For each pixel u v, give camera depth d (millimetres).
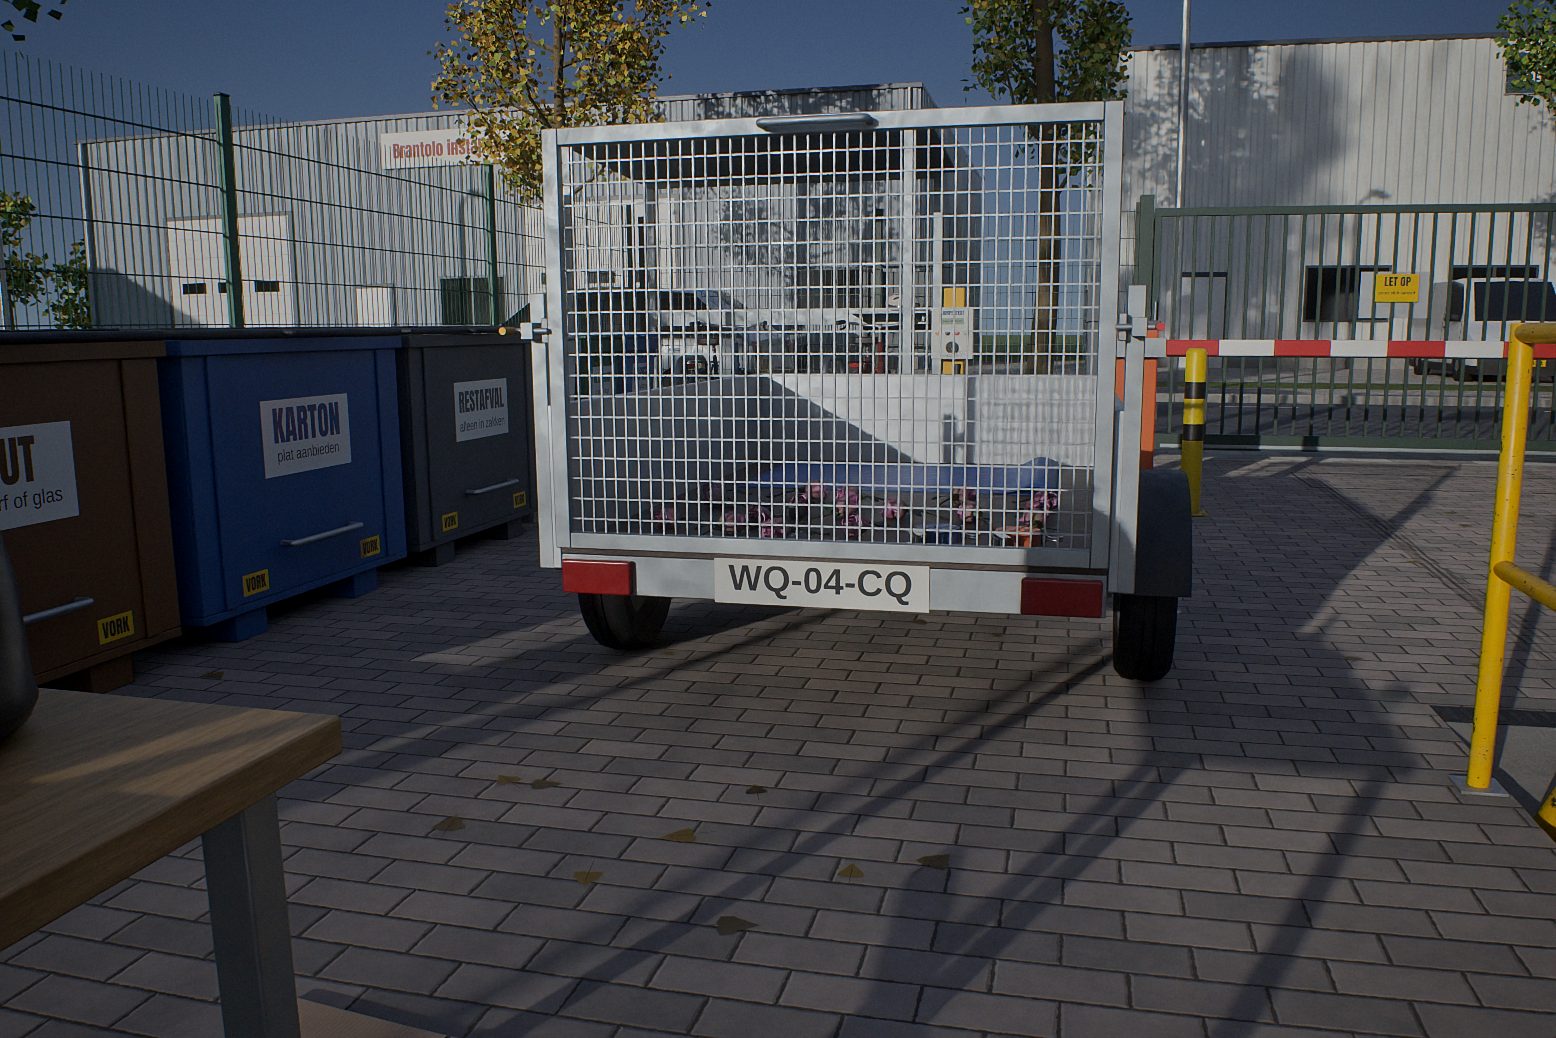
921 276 9423
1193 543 5535
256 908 822
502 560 5253
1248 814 2446
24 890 595
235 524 3799
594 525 2895
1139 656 3212
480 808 2517
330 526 4304
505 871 2220
